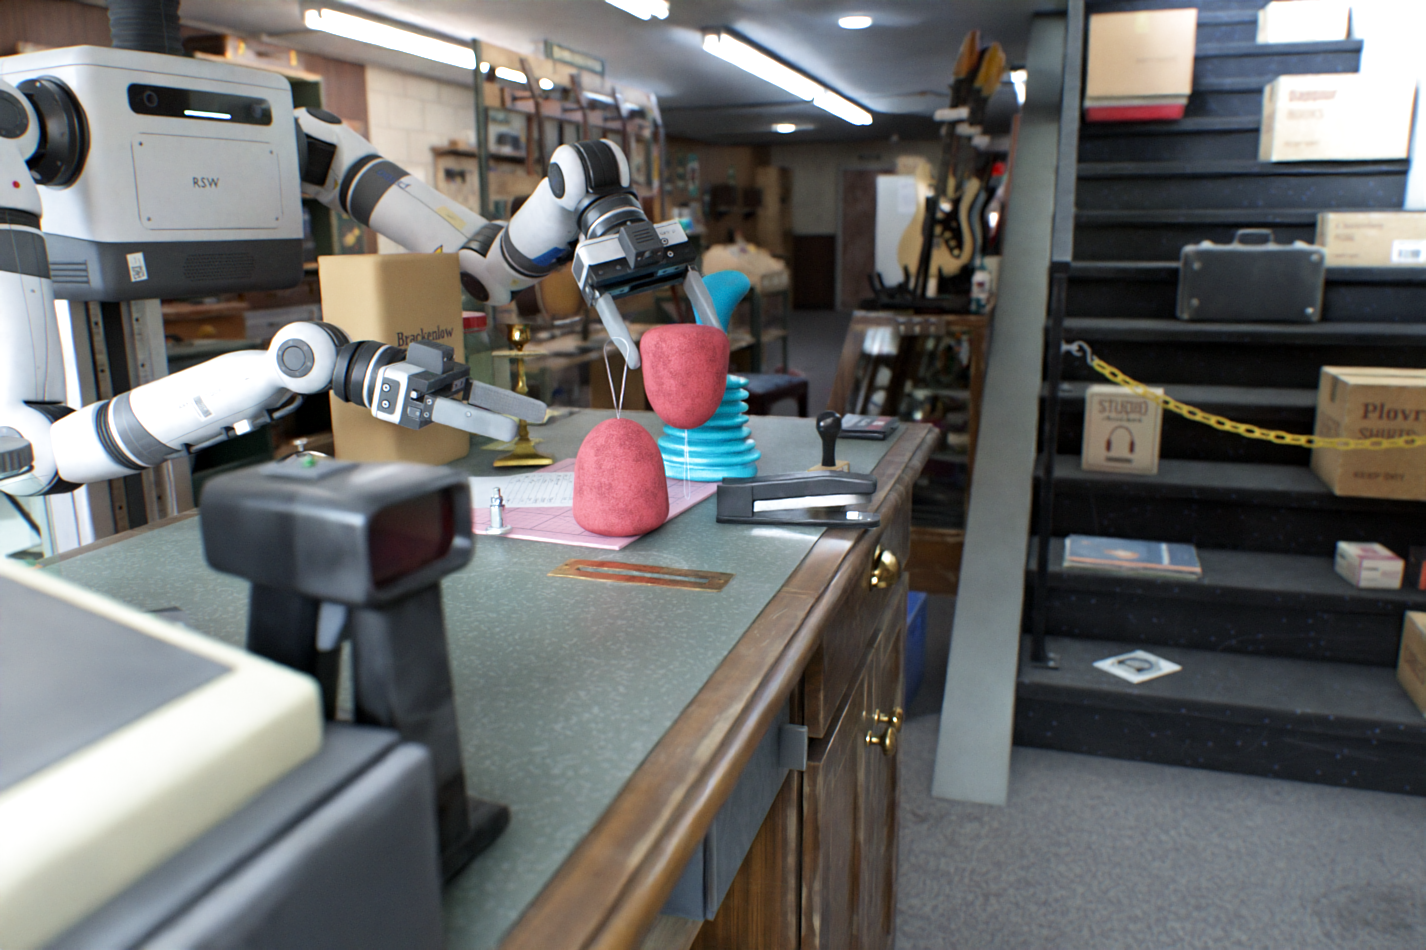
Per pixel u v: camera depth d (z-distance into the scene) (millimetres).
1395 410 2562
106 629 336
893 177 9574
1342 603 2455
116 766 277
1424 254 3258
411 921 338
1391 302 3311
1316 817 2177
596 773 534
